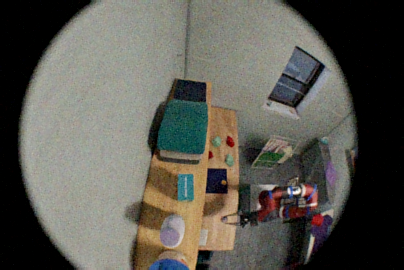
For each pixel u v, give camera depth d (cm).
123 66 23.0
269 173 223.6
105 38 14.5
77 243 11.8
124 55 21.9
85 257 12.3
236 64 112.1
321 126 152.3
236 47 96.2
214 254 156.8
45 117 8.5
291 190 68.8
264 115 166.6
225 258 152.6
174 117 48.1
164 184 52.4
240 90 139.6
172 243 22.4
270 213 64.4
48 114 8.9
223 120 160.4
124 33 18.8
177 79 83.4
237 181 126.1
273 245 157.0
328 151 148.2
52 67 7.4
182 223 30.1
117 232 26.8
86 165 17.1
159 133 44.8
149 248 39.4
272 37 76.7
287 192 69.5
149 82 40.3
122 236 29.5
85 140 16.5
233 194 119.8
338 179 118.6
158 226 44.2
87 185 17.3
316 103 120.2
